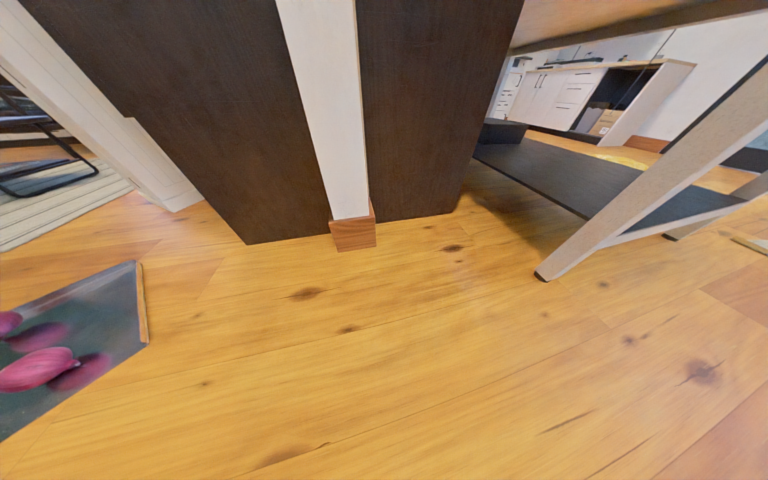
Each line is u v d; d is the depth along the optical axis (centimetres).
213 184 44.8
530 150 92.0
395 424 28.7
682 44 165.4
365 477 24.3
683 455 25.4
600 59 199.4
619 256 60.3
